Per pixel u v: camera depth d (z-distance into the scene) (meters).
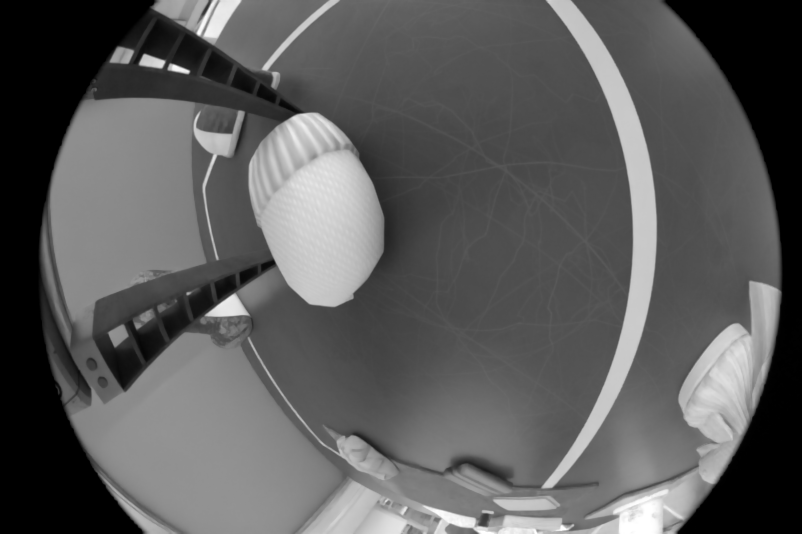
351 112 0.090
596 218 0.059
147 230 0.230
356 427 0.233
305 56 0.085
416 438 0.172
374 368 0.152
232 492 0.238
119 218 0.141
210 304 0.061
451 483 0.189
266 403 0.493
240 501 0.239
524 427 0.108
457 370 0.116
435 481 0.206
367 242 0.077
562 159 0.059
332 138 0.067
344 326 0.150
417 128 0.080
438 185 0.086
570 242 0.068
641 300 0.055
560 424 0.094
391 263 0.111
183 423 0.229
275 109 0.063
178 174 0.293
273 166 0.064
